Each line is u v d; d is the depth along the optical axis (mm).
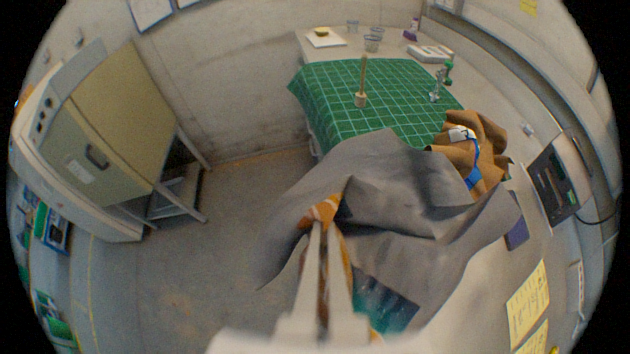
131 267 1027
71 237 1138
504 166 233
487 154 254
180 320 854
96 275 931
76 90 218
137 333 728
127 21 351
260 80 945
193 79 817
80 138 310
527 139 296
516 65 297
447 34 535
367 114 339
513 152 277
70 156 327
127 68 483
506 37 260
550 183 165
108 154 441
